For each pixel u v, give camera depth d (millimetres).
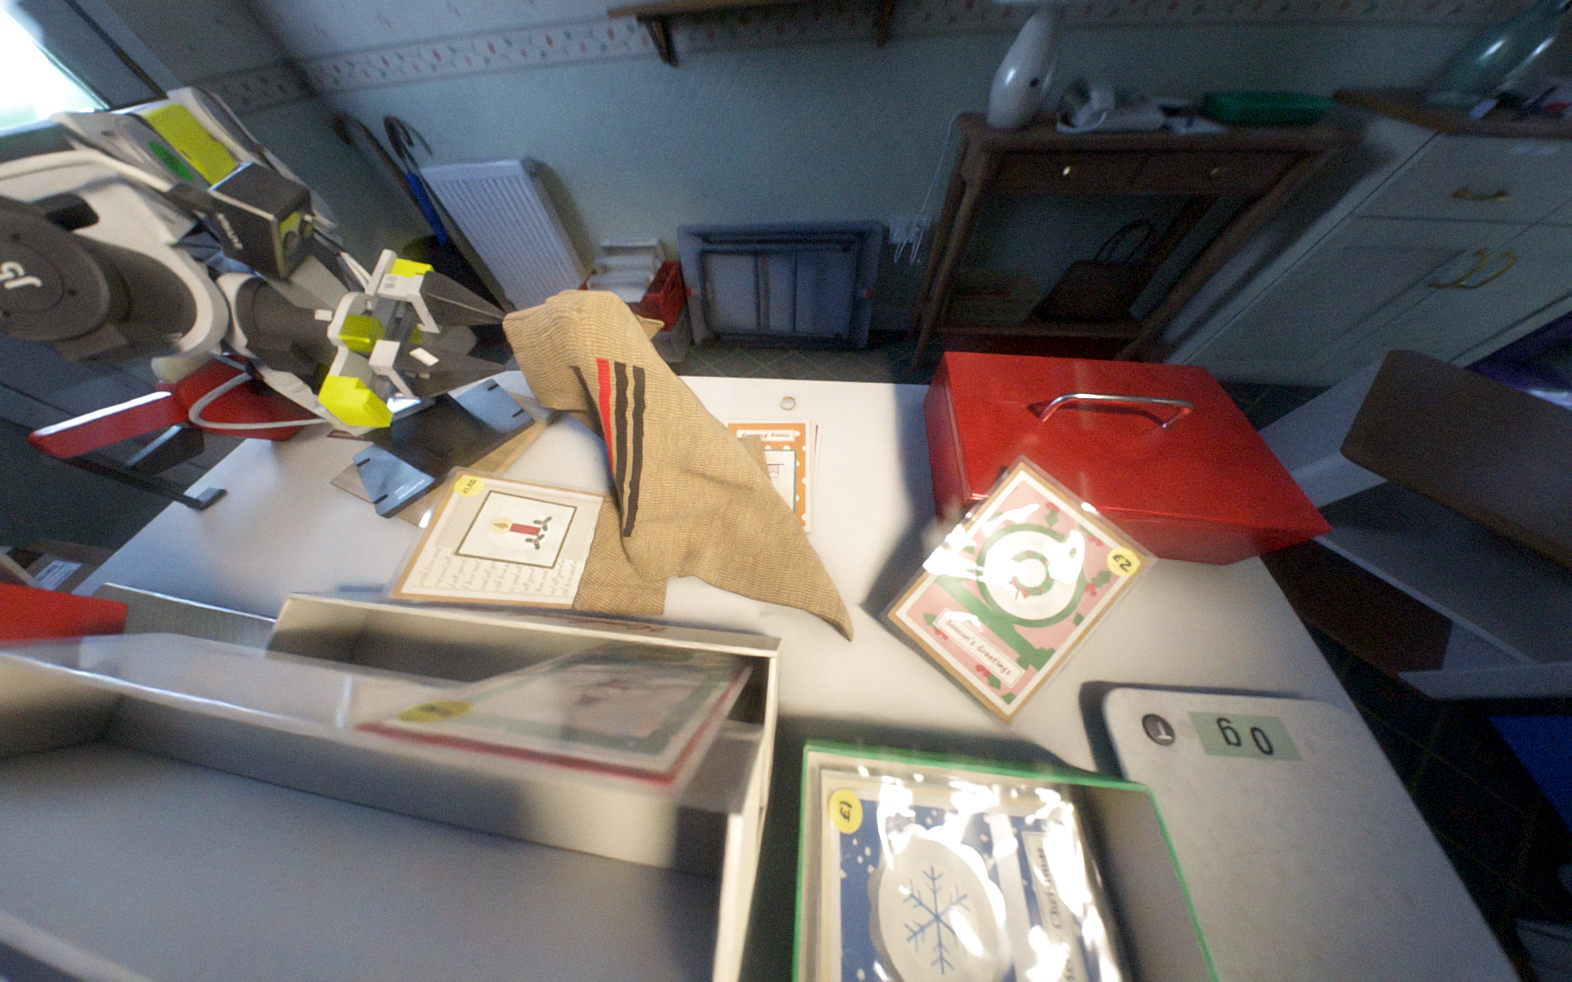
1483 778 697
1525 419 684
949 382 333
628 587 306
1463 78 745
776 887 204
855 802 211
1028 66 811
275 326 217
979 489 264
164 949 87
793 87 1057
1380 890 174
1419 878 175
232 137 266
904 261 1443
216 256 304
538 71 1085
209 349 203
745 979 185
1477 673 675
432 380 254
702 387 459
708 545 326
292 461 429
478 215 1390
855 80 1029
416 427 354
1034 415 302
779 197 1306
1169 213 1195
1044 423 296
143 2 841
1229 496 248
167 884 104
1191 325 1290
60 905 92
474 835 143
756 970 187
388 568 337
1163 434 283
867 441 392
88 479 840
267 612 318
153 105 257
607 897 122
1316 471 729
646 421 266
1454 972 156
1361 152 865
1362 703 789
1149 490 255
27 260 139
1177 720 223
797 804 225
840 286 1462
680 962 102
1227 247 1010
